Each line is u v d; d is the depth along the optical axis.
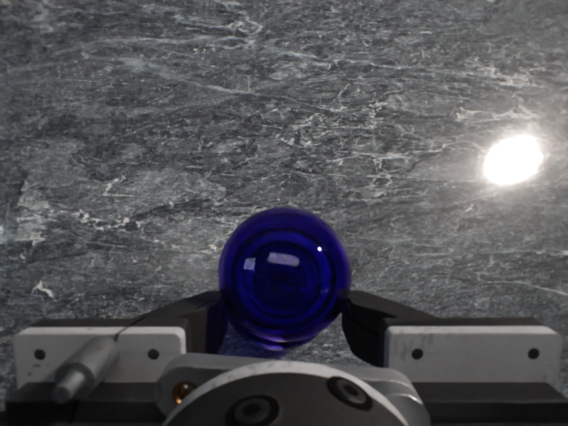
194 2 0.363
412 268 0.284
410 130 0.327
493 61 0.359
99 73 0.328
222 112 0.322
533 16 0.383
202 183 0.298
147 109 0.318
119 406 0.088
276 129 0.319
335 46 0.354
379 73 0.346
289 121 0.323
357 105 0.332
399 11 0.375
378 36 0.362
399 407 0.072
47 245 0.274
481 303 0.278
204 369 0.076
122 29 0.347
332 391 0.062
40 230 0.277
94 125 0.310
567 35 0.377
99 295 0.264
